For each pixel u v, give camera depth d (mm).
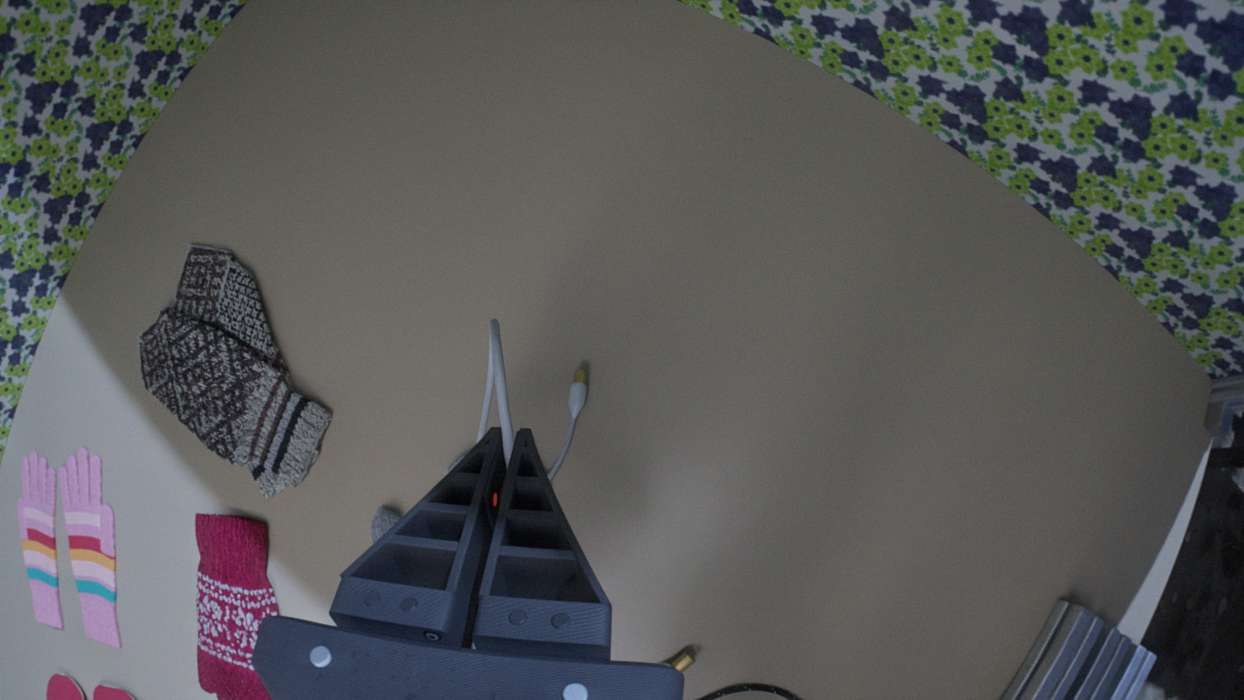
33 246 434
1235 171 217
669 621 398
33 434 471
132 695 407
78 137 432
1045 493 387
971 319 418
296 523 430
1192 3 164
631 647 396
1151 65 221
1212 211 259
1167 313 382
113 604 422
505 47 493
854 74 448
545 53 488
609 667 116
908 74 404
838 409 416
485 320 447
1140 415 387
